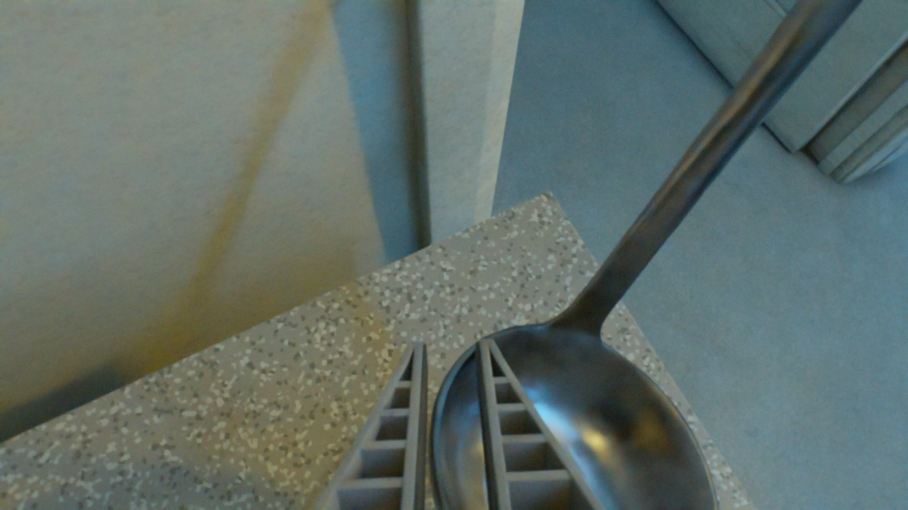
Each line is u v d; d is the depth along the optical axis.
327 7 0.282
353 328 0.292
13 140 0.261
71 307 0.385
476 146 0.425
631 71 1.502
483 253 0.309
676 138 1.431
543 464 0.140
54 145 0.274
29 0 0.216
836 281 1.305
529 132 1.424
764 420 1.188
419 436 0.141
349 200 0.436
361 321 0.293
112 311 0.411
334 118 0.351
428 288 0.301
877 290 1.300
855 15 1.133
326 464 0.268
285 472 0.266
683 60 1.520
